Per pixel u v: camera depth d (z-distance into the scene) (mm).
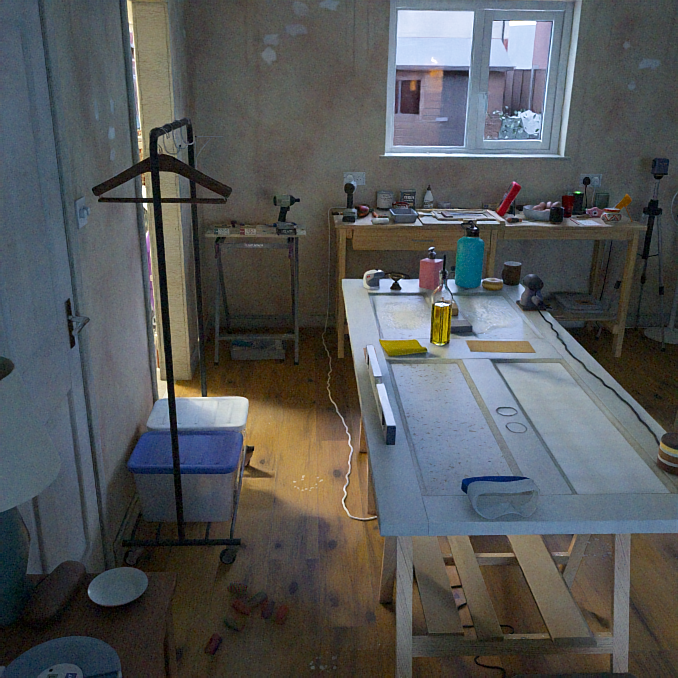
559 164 4851
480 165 4834
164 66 3664
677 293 4956
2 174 1689
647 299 5207
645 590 2573
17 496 1145
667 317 5241
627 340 4993
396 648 2000
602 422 2054
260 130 4702
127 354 2837
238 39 4509
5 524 1228
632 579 2629
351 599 2510
